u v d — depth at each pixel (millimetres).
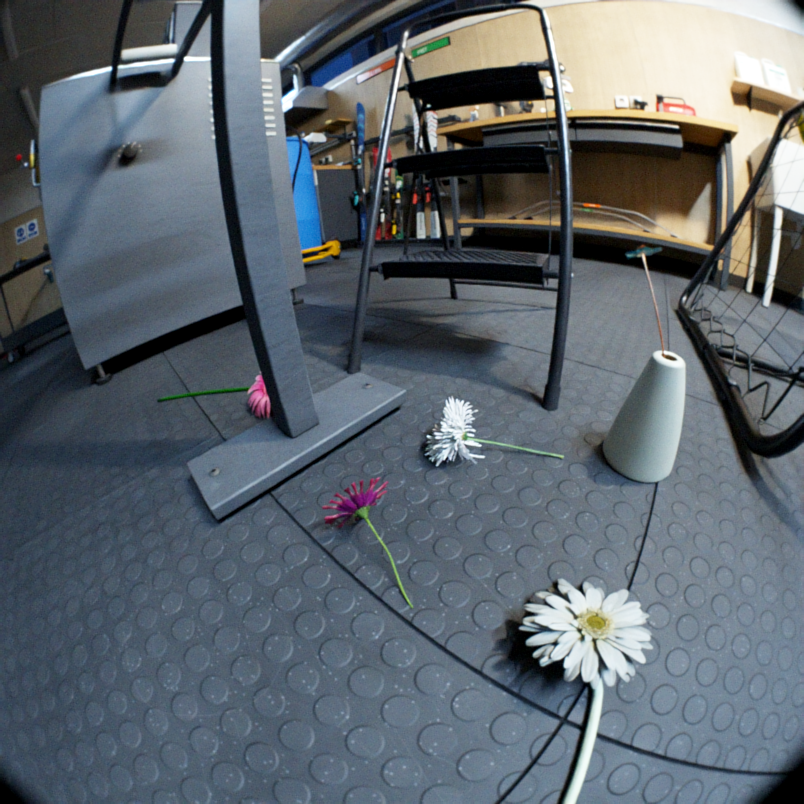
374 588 223
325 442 354
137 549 247
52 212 433
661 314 733
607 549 216
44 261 1818
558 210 1923
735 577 141
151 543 257
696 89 778
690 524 207
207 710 124
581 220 1839
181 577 226
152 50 368
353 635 189
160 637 169
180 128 600
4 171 1577
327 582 230
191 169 679
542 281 408
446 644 177
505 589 208
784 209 578
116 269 627
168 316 779
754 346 505
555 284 1066
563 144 358
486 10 365
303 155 1732
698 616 132
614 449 294
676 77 825
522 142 1511
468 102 533
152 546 253
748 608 110
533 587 205
